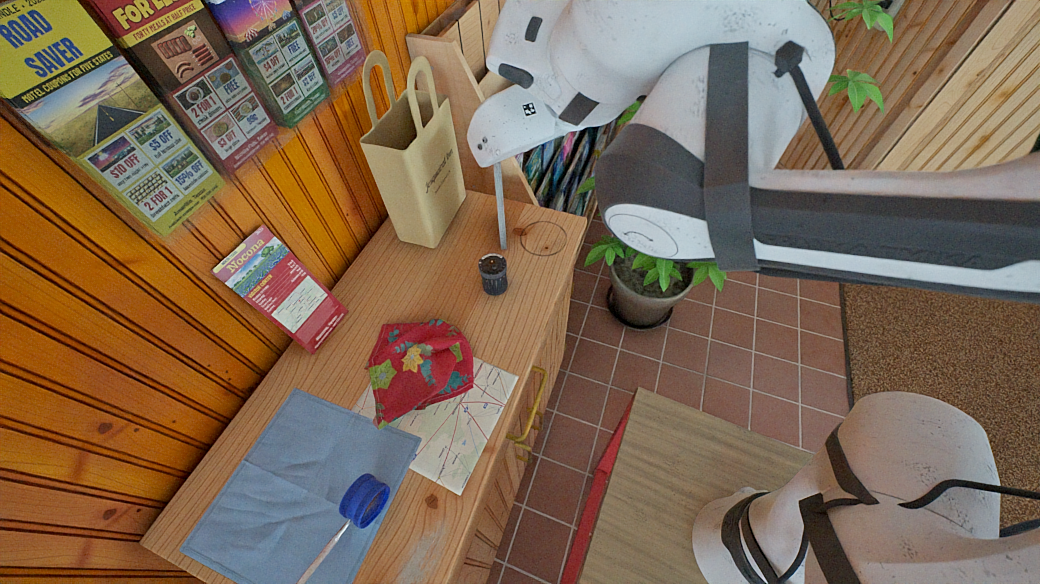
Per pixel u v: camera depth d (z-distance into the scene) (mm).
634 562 619
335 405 687
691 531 639
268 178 645
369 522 575
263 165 631
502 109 377
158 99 479
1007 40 1200
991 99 1326
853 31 1594
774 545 445
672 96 247
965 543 279
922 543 294
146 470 586
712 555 583
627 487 678
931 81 1360
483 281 783
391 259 868
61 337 454
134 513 586
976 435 348
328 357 740
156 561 641
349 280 840
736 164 211
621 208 254
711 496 666
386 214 971
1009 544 261
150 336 542
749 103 232
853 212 182
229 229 606
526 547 1219
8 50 350
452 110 960
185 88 486
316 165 731
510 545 1224
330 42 658
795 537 433
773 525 450
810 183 197
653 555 623
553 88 329
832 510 352
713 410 1431
